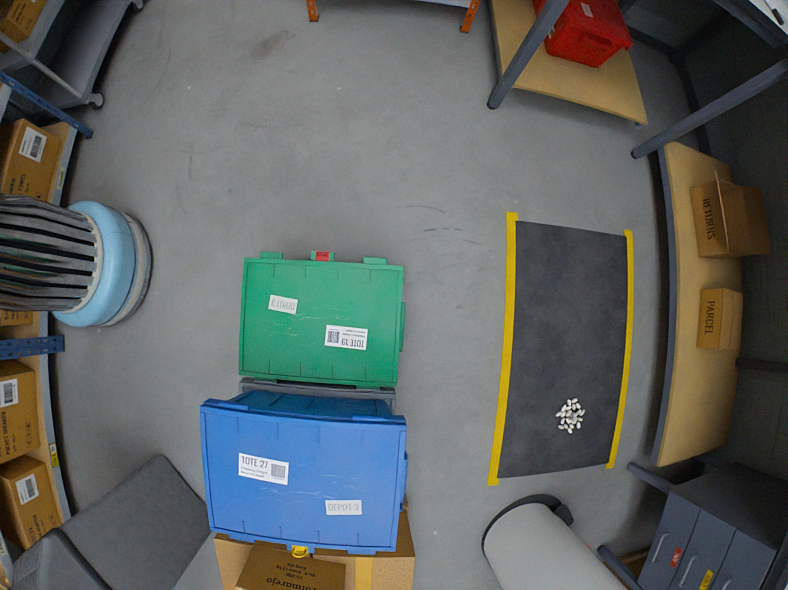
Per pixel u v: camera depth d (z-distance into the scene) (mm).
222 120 1176
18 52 602
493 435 1150
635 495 1154
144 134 1164
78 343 1110
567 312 1177
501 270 1181
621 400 1172
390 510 576
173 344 1128
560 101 1229
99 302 897
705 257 1013
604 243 1197
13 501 703
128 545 659
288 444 577
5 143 754
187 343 1131
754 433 854
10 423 783
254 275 804
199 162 1165
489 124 1209
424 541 1119
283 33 1205
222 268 1149
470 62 1223
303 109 1188
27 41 666
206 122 1174
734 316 889
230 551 729
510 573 850
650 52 1282
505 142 1207
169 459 1103
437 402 1150
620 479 1156
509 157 1205
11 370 850
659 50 1280
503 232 1188
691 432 985
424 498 1130
